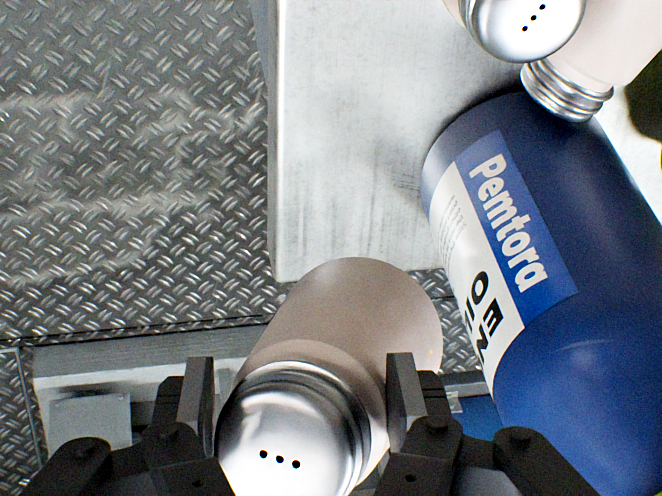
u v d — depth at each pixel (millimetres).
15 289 1688
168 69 1484
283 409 273
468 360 1980
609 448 388
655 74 513
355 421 277
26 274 1673
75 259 1670
